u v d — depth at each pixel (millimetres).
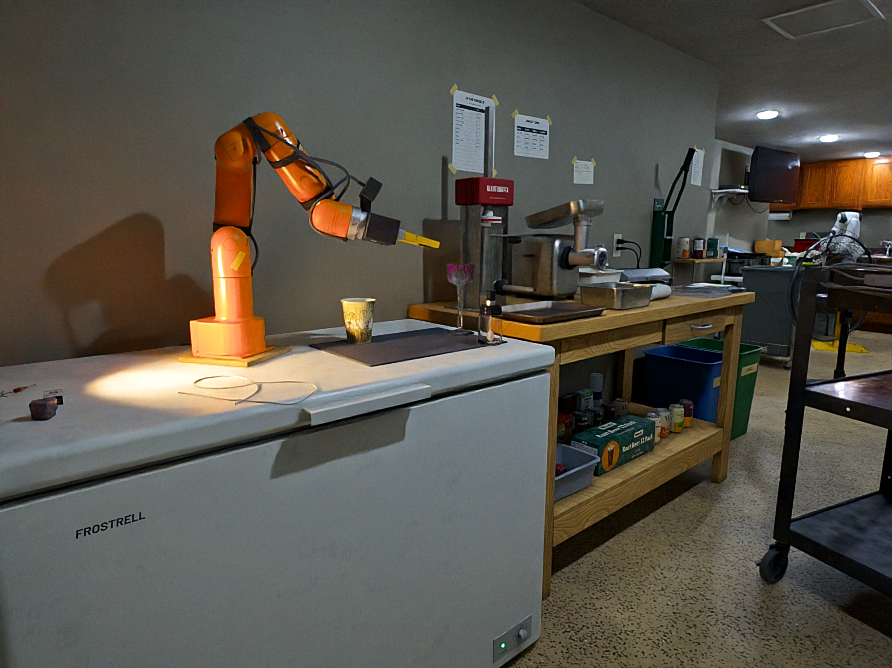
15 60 1191
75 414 857
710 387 2797
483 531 1325
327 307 1770
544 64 2281
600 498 1903
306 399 962
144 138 1370
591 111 2527
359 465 1058
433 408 1165
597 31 2478
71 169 1282
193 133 1442
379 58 1772
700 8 2412
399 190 1891
